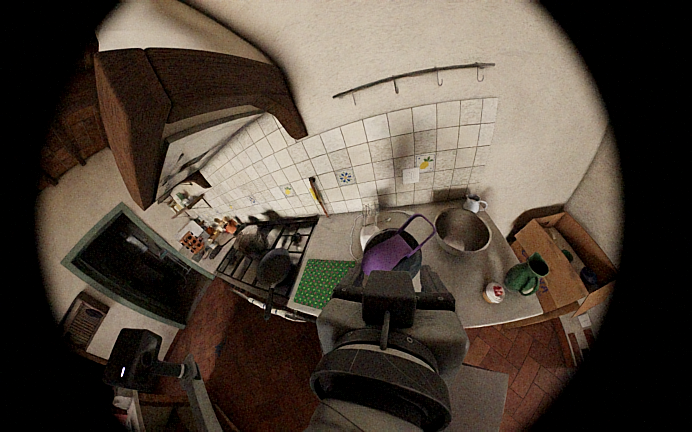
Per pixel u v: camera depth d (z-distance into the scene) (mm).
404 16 198
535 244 358
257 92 299
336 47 317
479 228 372
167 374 88
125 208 962
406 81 347
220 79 194
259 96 326
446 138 427
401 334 52
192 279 2388
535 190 373
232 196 1052
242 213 1207
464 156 444
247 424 433
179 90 128
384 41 273
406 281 74
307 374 776
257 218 1194
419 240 535
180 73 120
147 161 197
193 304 1764
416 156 519
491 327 529
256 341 1098
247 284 691
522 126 259
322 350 73
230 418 457
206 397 98
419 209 659
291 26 275
